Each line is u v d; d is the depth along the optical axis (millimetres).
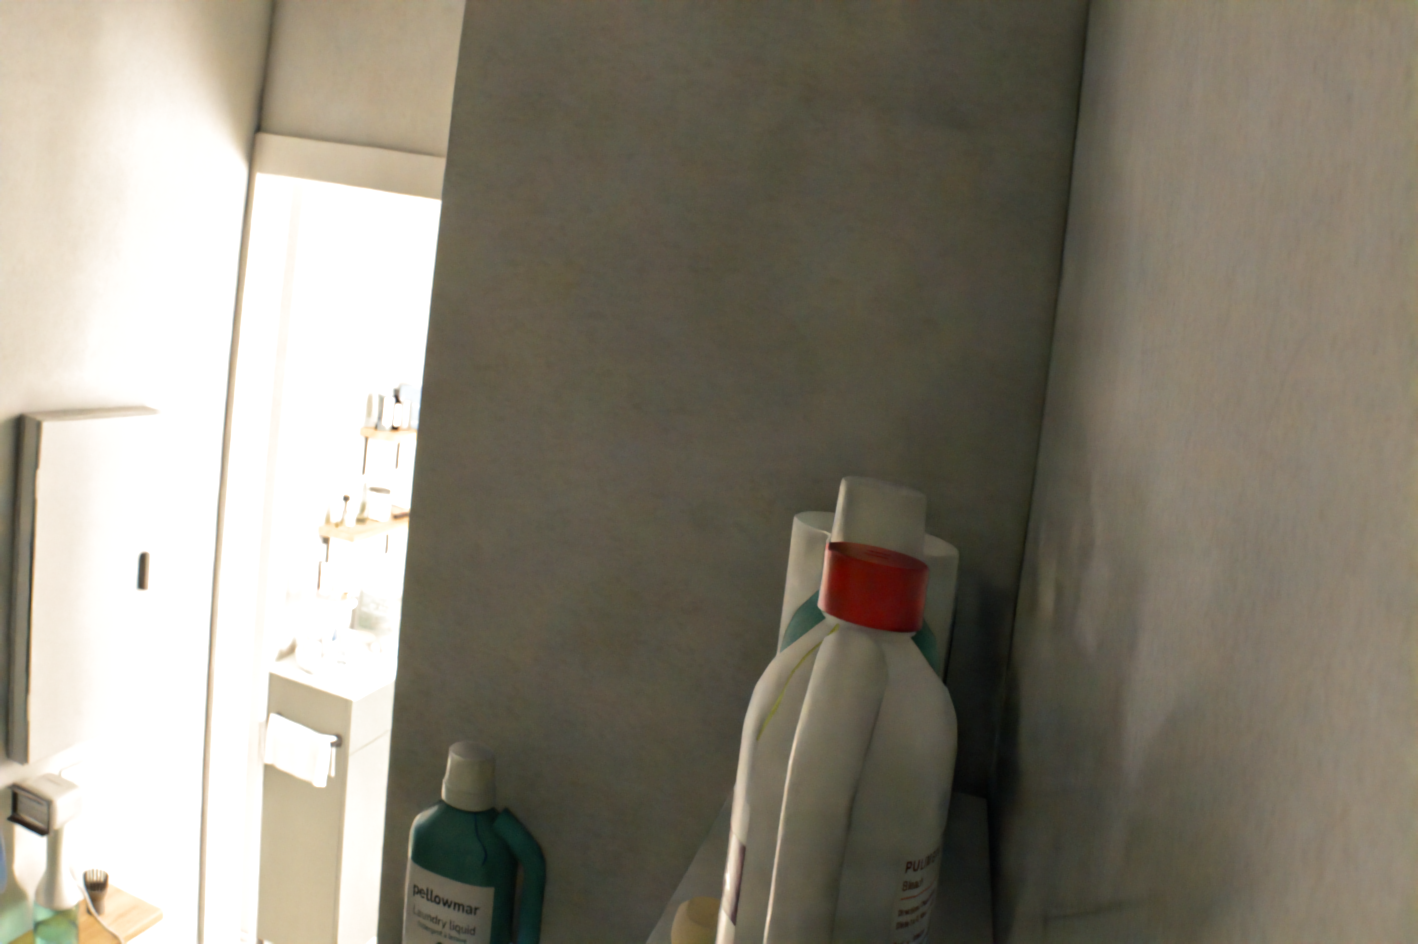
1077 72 1085
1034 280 1105
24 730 1885
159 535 2293
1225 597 321
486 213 1224
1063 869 557
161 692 2355
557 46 1198
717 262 1172
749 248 1165
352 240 3896
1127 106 696
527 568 1233
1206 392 382
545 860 1245
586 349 1207
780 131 1152
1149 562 450
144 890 2350
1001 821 940
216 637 2517
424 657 1265
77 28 1851
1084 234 895
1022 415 1114
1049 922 575
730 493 1181
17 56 1722
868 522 609
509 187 1217
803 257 1153
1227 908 270
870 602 434
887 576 433
